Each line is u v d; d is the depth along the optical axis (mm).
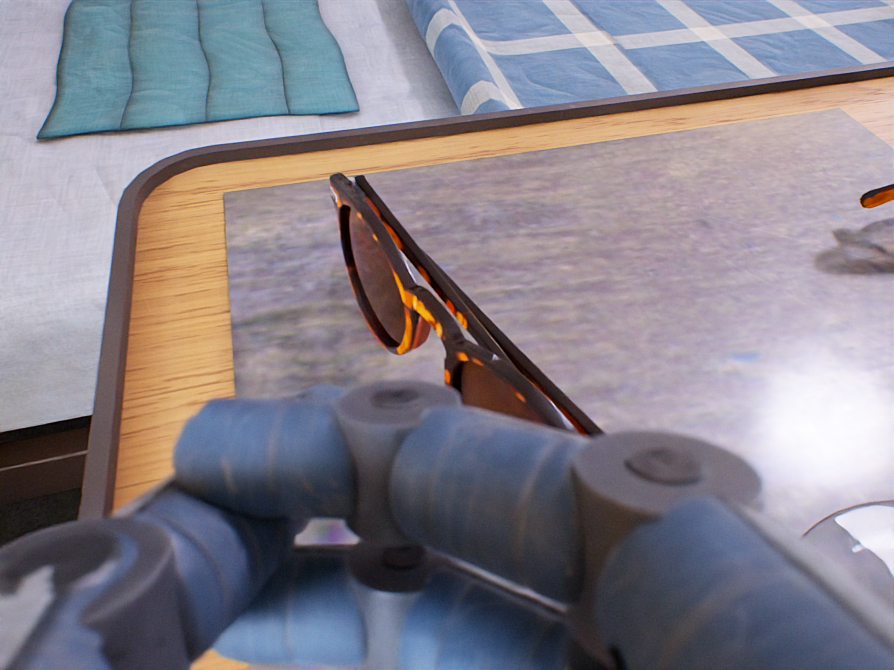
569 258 245
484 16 771
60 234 504
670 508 52
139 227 251
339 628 80
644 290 235
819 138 309
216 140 600
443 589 78
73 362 502
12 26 749
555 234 255
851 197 277
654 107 325
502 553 62
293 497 75
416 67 716
